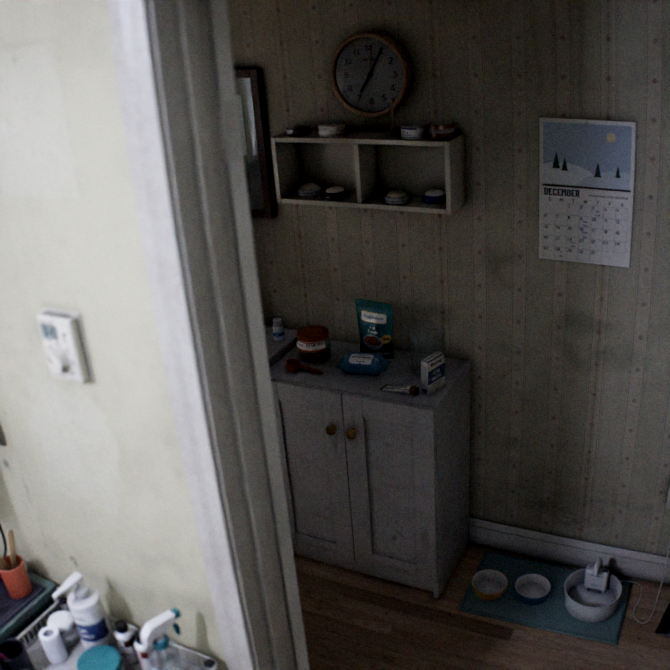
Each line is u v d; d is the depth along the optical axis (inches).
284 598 59.97
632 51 78.19
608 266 89.14
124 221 44.94
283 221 108.00
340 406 97.94
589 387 96.35
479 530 112.84
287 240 108.95
